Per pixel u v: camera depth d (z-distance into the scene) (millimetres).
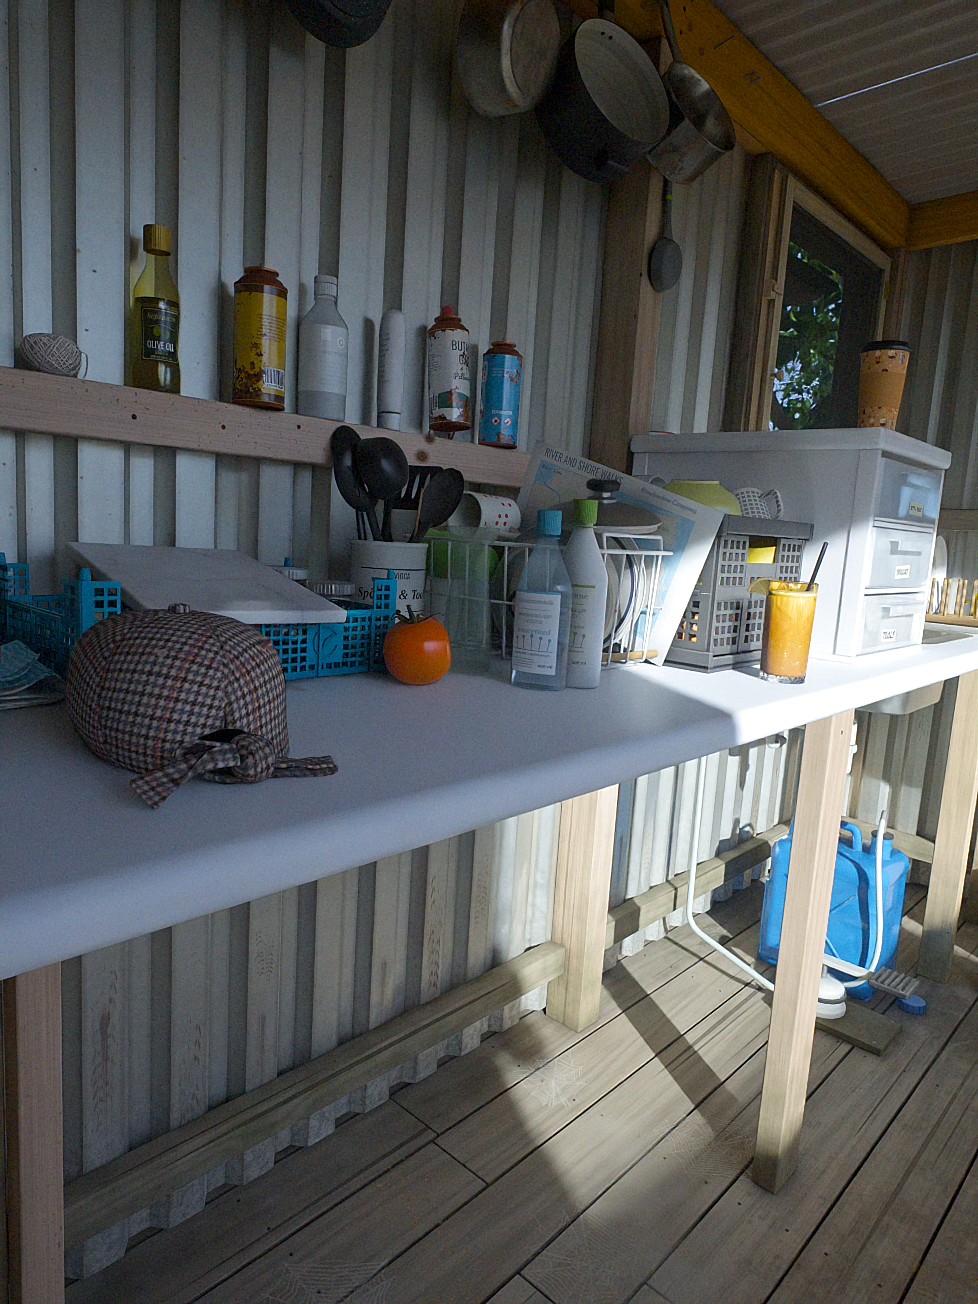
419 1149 1500
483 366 1465
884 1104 1689
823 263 2276
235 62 1116
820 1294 1251
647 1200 1408
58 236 985
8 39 907
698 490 1301
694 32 1649
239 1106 1304
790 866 1379
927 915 2191
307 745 708
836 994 1954
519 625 1014
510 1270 1259
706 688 1097
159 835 495
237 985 1314
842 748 1362
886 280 2589
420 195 1339
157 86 1047
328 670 993
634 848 2143
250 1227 1307
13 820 504
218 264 1113
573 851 1841
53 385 946
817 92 2023
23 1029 936
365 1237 1302
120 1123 1186
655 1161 1497
